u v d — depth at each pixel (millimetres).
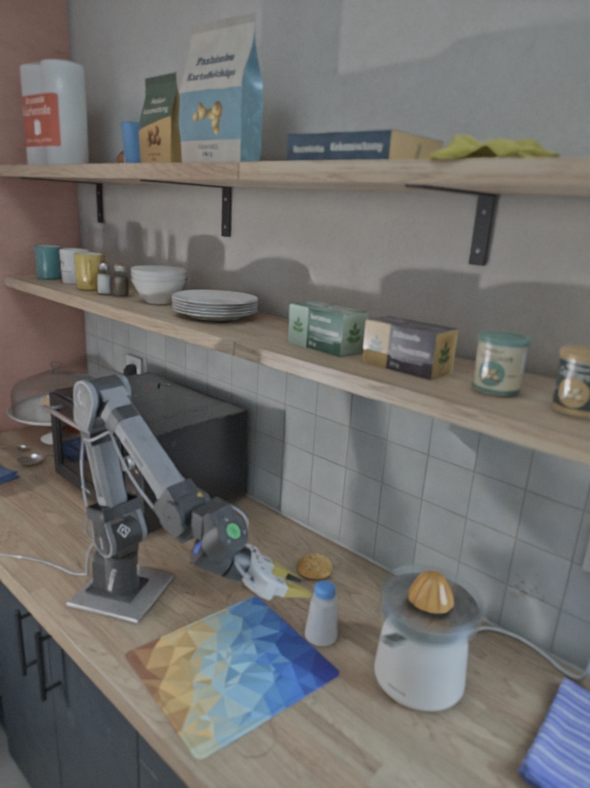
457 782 818
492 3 932
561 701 946
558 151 908
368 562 1320
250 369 1486
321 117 1200
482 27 950
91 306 1458
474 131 991
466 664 1036
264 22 1254
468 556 1149
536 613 1073
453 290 1073
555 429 734
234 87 1097
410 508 1224
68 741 1272
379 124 1112
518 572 1082
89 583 1180
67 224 1923
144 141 1328
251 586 949
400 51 1055
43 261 1747
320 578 1241
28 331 1918
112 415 1018
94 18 1672
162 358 1749
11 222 1794
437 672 904
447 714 929
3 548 1295
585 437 713
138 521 1140
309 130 1227
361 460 1291
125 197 1738
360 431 1277
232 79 1099
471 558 1146
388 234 1145
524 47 913
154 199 1642
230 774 811
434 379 928
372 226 1167
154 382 1666
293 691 954
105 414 1033
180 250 1606
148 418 1389
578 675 1025
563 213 920
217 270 1515
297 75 1221
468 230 1032
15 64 1694
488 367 850
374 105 1112
